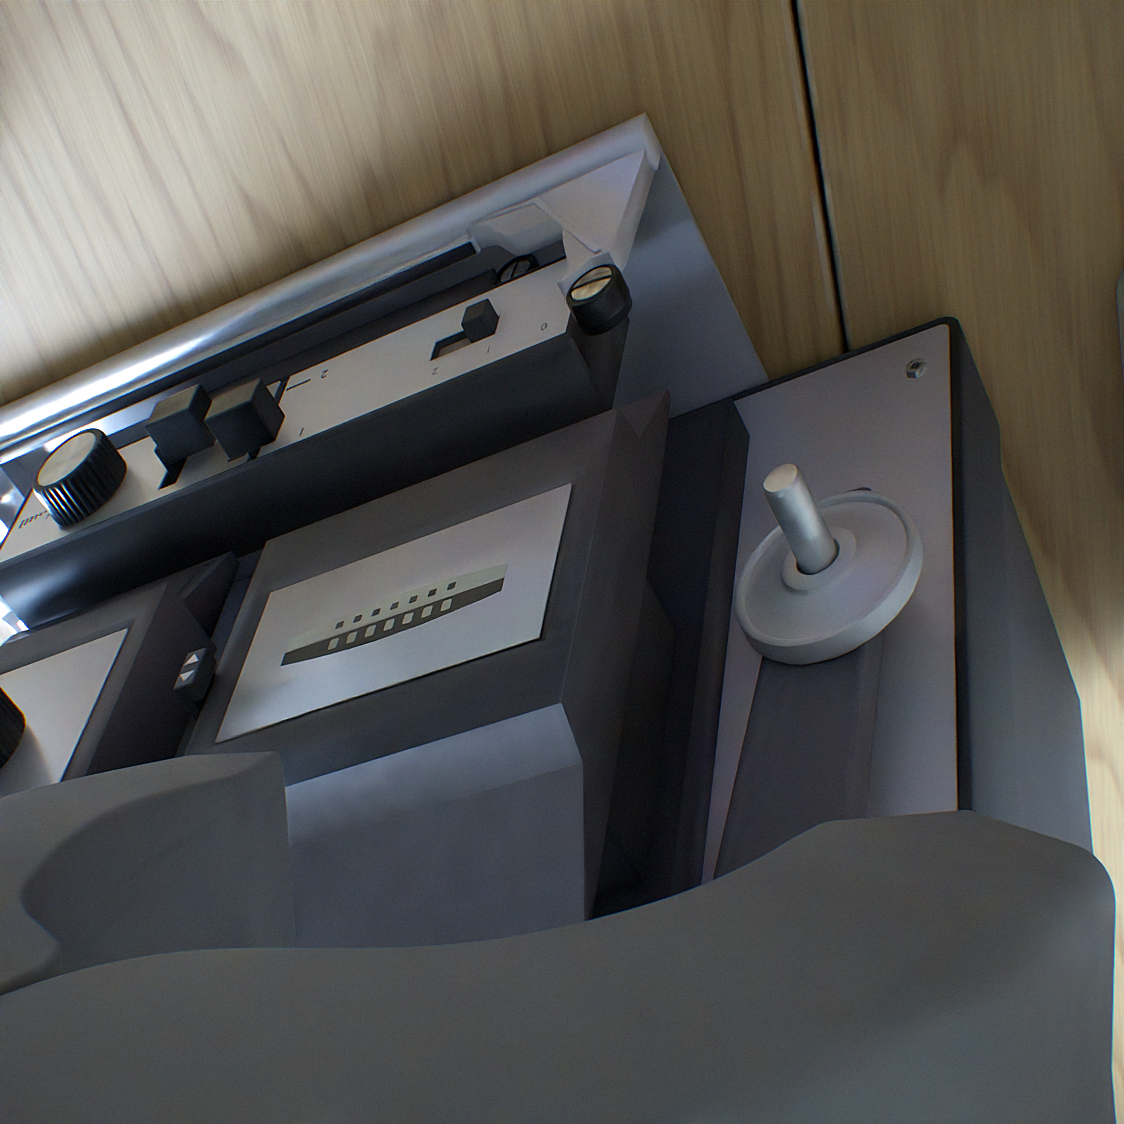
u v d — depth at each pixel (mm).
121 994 124
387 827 292
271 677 326
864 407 392
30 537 424
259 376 424
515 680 286
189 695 328
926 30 365
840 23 367
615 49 379
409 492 346
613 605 304
